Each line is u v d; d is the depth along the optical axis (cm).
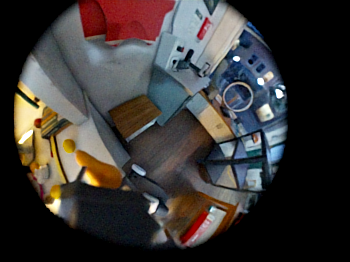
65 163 16.6
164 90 72.1
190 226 32.3
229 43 49.3
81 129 25.8
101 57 30.7
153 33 26.6
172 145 113.3
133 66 52.3
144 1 9.9
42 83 6.3
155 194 60.8
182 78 57.3
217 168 85.0
